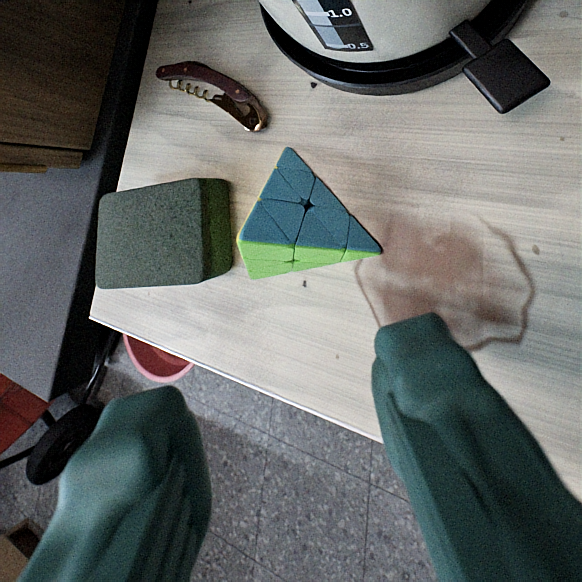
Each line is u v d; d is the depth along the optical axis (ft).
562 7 0.632
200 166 0.866
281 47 0.764
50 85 0.931
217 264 0.716
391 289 0.632
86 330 0.968
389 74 0.671
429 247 0.623
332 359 0.644
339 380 0.632
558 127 0.592
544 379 0.523
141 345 3.206
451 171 0.640
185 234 0.712
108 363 4.171
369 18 0.494
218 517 3.280
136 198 0.786
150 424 0.187
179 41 0.998
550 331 0.534
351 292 0.659
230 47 0.918
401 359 0.191
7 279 1.048
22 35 0.870
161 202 0.756
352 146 0.725
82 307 0.957
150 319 0.819
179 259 0.704
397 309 0.620
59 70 0.951
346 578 2.794
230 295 0.754
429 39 0.571
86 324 0.968
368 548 2.784
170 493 0.172
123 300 0.862
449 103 0.670
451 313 0.587
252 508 3.184
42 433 4.310
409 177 0.667
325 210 0.655
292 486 3.099
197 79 0.893
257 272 0.675
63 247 0.987
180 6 1.031
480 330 0.568
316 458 3.078
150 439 0.179
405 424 0.175
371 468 2.902
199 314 0.772
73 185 1.031
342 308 0.658
